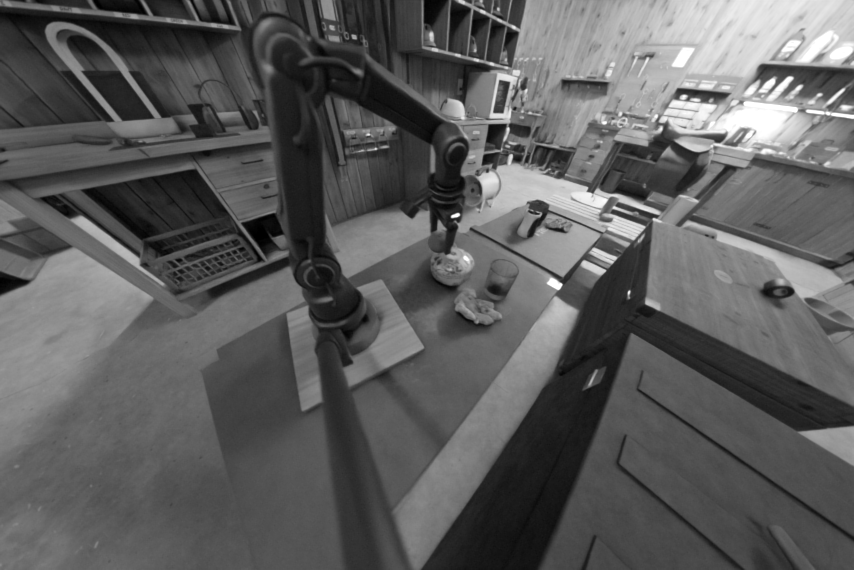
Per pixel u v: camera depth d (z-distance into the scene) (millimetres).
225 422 340
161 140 838
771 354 459
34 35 647
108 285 1342
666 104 2604
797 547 240
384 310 512
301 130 173
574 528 283
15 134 712
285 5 1034
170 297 1067
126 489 656
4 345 983
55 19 659
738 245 2277
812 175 1840
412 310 541
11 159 612
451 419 368
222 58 996
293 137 179
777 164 1963
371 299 535
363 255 1702
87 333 1071
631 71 2655
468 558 413
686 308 560
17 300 1203
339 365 212
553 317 1333
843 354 1191
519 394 984
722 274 693
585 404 488
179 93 966
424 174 2063
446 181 306
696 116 2223
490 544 388
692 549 266
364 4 1205
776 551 258
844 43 1564
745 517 288
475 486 738
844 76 1683
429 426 358
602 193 3249
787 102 1914
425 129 257
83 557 540
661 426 383
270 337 463
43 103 729
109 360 974
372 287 565
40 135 752
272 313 1248
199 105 940
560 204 1572
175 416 829
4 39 615
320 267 282
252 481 290
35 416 777
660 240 851
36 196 631
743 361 471
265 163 1058
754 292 632
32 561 521
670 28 2254
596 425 388
